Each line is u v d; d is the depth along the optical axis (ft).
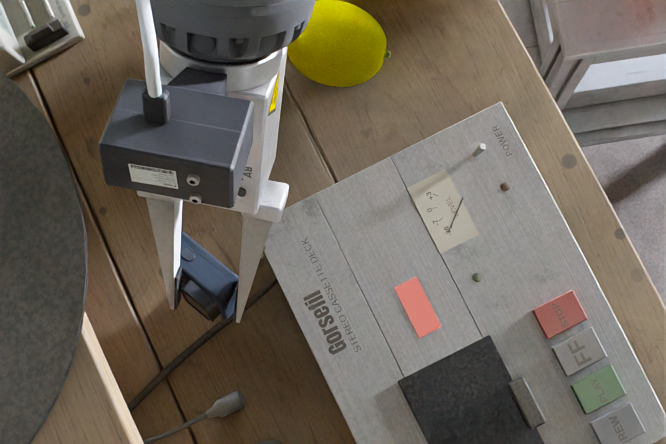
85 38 2.878
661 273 5.412
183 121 1.445
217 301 2.076
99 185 2.807
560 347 2.344
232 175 1.413
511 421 2.403
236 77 1.607
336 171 2.758
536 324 2.379
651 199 5.478
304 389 2.677
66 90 2.858
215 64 1.589
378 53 2.627
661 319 2.630
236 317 2.112
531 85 2.753
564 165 2.712
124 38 2.868
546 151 2.722
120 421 1.585
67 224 1.627
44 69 2.874
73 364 1.604
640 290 2.646
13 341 1.604
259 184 1.760
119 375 2.719
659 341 2.621
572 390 2.348
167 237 1.970
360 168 2.755
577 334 2.348
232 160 1.409
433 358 2.386
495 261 2.409
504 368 2.369
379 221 2.446
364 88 2.788
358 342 2.405
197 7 1.452
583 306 2.377
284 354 2.695
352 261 2.436
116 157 1.421
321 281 2.434
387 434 2.367
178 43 1.522
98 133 2.830
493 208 2.429
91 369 1.600
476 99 2.759
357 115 2.778
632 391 2.337
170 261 2.020
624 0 3.434
